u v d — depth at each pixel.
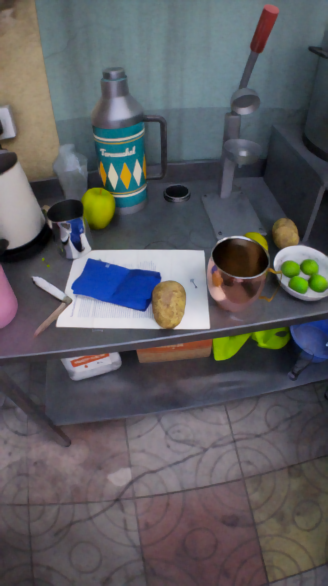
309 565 0.861
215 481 1.080
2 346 0.590
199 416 1.242
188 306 0.656
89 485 1.061
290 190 0.798
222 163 0.796
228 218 0.818
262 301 0.665
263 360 1.154
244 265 0.672
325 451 1.132
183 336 0.616
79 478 1.075
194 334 0.618
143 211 0.849
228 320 0.636
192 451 1.153
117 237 0.785
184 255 0.745
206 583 0.844
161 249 0.758
